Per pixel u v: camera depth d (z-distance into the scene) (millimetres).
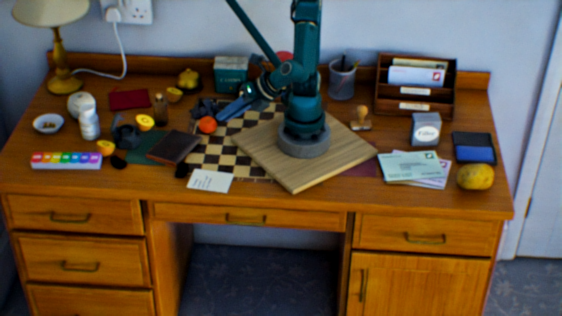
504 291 2845
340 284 2446
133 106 2411
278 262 2943
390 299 2320
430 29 2415
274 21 2436
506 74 2493
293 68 1887
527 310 2777
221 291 2829
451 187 2140
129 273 2332
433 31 2418
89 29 2501
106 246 2269
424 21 2400
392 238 2169
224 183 2139
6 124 2760
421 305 2327
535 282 2880
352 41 2460
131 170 2181
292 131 2199
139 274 2332
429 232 2146
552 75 2467
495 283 2874
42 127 2324
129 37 2508
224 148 2262
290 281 2870
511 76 2496
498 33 2407
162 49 2527
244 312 2755
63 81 2464
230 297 2807
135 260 2296
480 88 2508
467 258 2209
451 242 2163
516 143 2654
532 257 2977
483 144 2286
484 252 2180
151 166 2195
